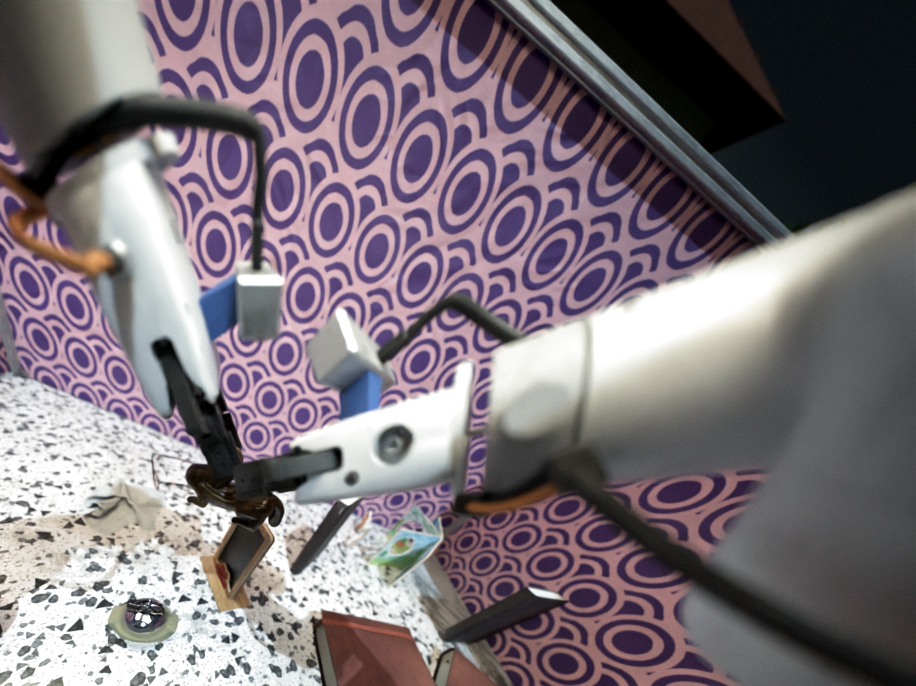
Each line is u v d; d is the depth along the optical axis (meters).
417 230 0.521
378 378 0.173
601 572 0.567
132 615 0.340
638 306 0.092
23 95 0.096
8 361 0.761
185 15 0.406
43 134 0.102
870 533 0.054
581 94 0.411
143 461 0.715
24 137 0.104
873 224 0.067
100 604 0.403
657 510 0.522
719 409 0.083
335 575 0.683
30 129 0.102
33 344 0.739
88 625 0.376
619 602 0.528
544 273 0.539
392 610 0.671
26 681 0.308
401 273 0.563
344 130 0.456
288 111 0.451
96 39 0.091
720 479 0.465
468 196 0.487
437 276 0.559
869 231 0.066
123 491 0.555
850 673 0.054
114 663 0.355
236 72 0.433
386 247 0.540
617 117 0.417
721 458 0.091
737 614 0.065
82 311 0.674
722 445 0.088
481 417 0.728
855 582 0.057
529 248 0.519
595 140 0.435
